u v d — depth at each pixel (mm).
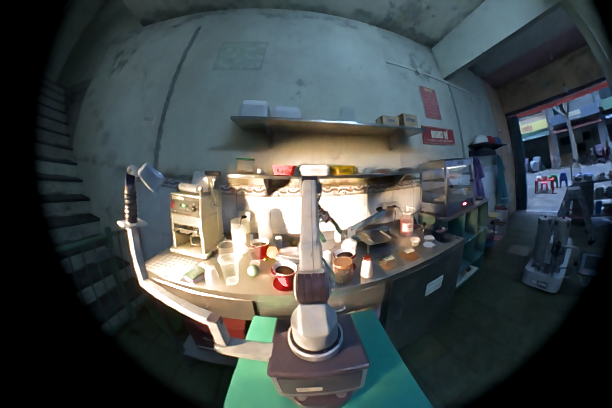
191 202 589
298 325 163
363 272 547
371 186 1167
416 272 557
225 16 1168
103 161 542
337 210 1069
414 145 1359
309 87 1216
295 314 196
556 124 3533
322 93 1232
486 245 1226
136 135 738
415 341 458
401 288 522
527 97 1751
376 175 958
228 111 1018
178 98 917
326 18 1456
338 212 1068
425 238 763
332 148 1157
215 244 675
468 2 955
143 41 845
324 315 186
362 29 1547
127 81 746
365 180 1168
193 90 966
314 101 1200
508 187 1903
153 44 888
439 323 504
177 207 556
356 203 1114
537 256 425
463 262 961
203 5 1028
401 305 465
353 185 1134
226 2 1100
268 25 1259
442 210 983
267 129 929
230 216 877
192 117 931
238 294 369
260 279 492
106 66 617
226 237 821
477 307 516
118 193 572
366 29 1565
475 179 1437
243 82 1089
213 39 1089
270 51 1202
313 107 1188
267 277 515
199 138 921
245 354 105
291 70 1210
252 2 1193
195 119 936
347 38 1447
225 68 1070
